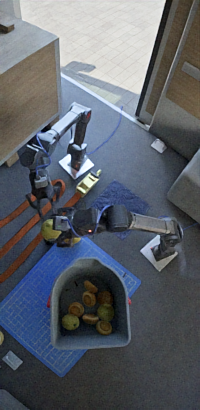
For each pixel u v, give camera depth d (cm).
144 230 90.6
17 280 129.5
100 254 137.2
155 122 160.3
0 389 107.5
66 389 110.4
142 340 121.9
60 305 125.6
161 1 342.9
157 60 132.7
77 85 186.0
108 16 311.2
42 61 115.4
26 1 320.9
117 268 135.0
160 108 149.0
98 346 96.4
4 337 118.1
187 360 118.5
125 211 83.6
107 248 139.0
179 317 127.1
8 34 111.6
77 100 176.4
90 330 121.9
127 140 166.0
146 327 124.5
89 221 79.8
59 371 113.5
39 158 98.6
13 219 141.6
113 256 137.6
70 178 153.2
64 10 312.3
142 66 273.3
